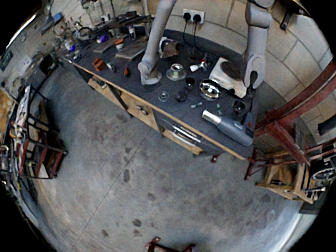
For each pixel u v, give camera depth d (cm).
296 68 25.2
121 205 94.0
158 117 64.4
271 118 47.3
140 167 115.1
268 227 53.3
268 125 44.2
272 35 24.9
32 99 187.8
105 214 85.5
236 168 110.6
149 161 118.2
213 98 40.5
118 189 102.8
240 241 56.4
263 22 10.5
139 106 114.7
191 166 115.2
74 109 150.3
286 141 39.0
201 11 38.4
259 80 23.8
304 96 19.9
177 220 87.3
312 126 30.8
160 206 95.7
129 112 118.9
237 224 74.7
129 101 125.2
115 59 60.8
